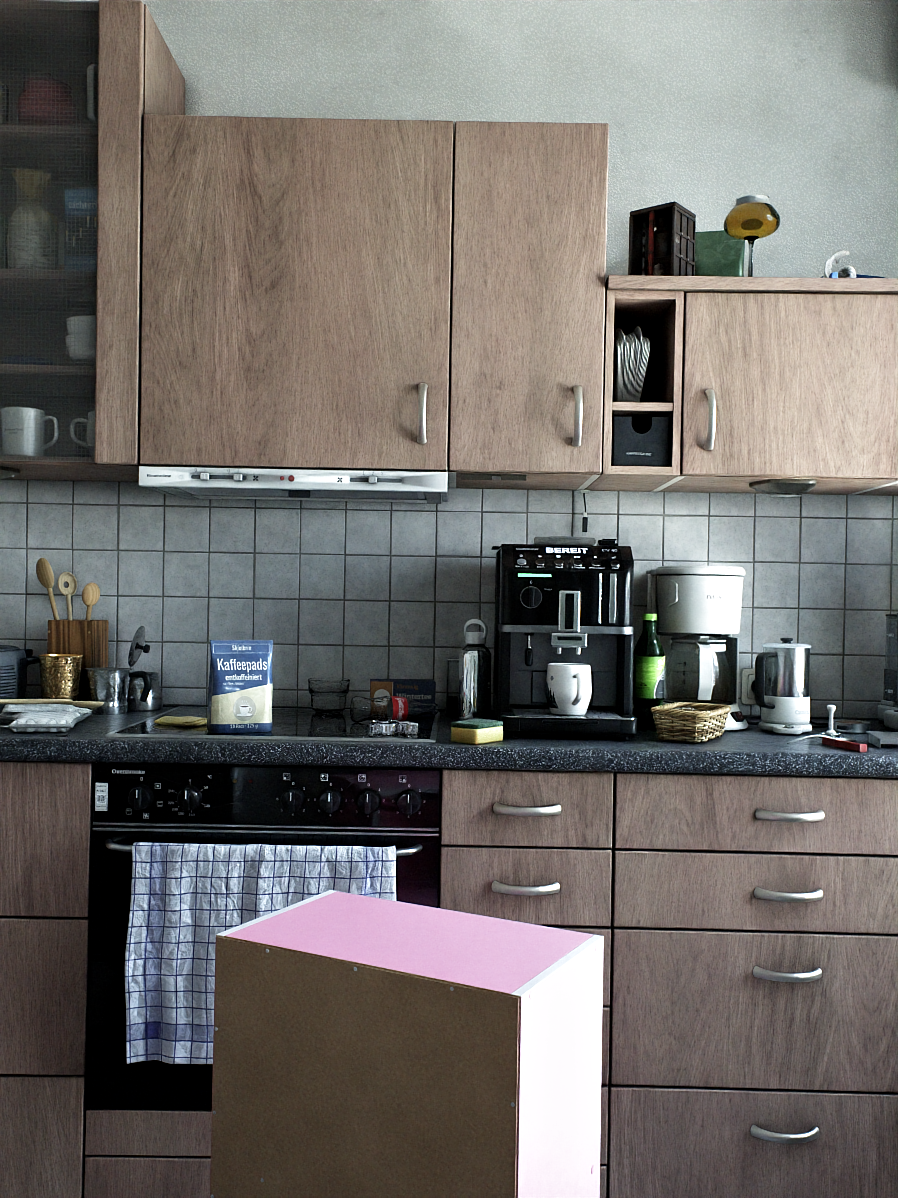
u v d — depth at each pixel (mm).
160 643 2497
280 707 2490
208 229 2157
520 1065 1132
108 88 2156
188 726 2077
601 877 1922
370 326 2157
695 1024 1923
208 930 1868
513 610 2076
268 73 2495
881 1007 1922
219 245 2157
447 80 2493
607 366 2159
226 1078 1306
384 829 1921
